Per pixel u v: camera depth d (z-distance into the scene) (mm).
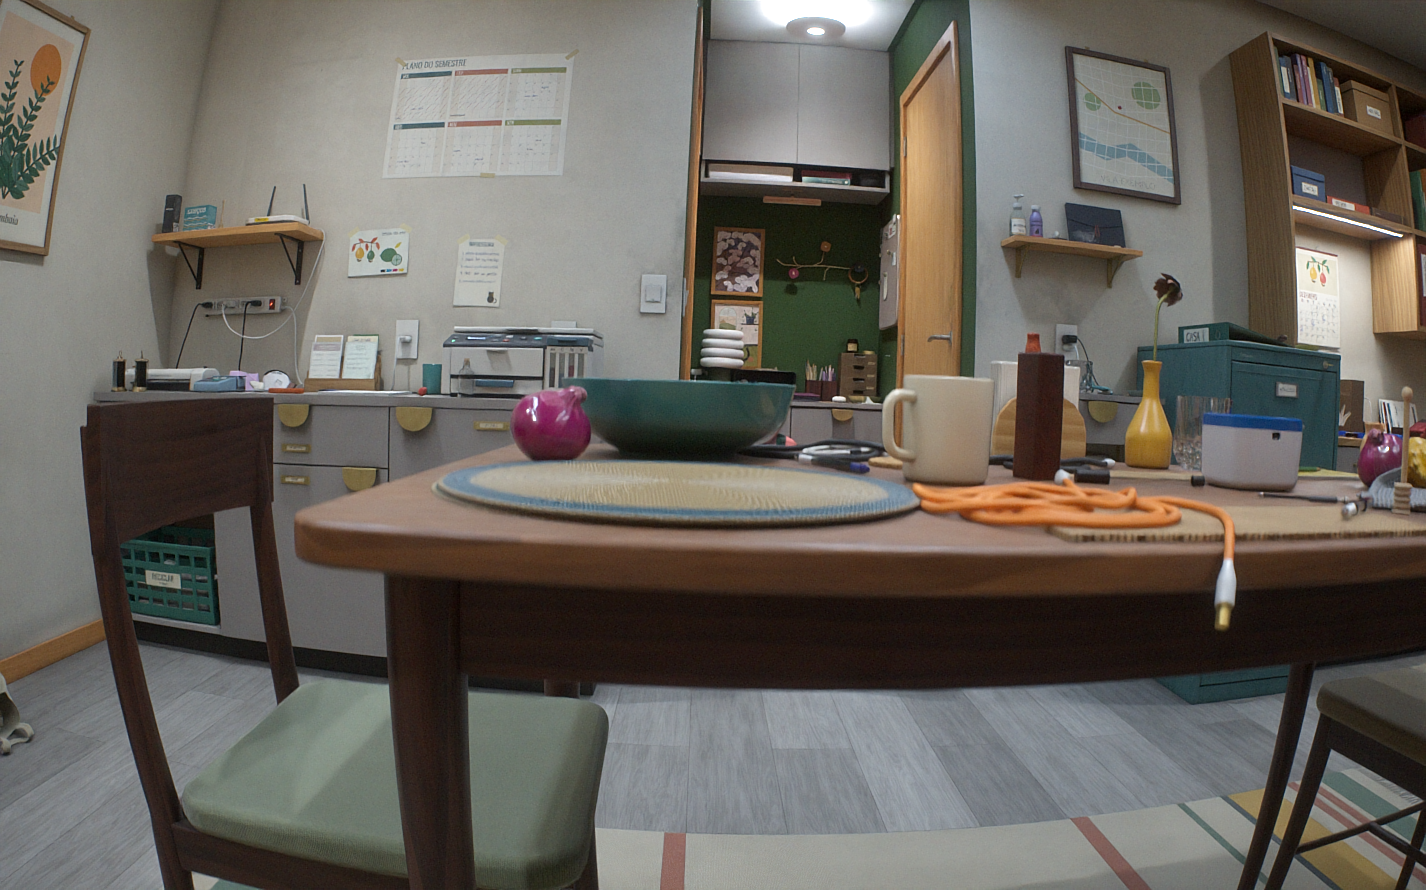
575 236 2699
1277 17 2693
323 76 2635
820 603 505
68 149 1899
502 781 764
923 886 1378
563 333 2397
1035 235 2662
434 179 2674
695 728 2157
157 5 2180
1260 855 1124
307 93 2638
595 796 775
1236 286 2760
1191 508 582
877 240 4348
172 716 1800
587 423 820
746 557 441
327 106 2644
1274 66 2411
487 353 2293
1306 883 1177
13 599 1782
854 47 3953
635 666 505
